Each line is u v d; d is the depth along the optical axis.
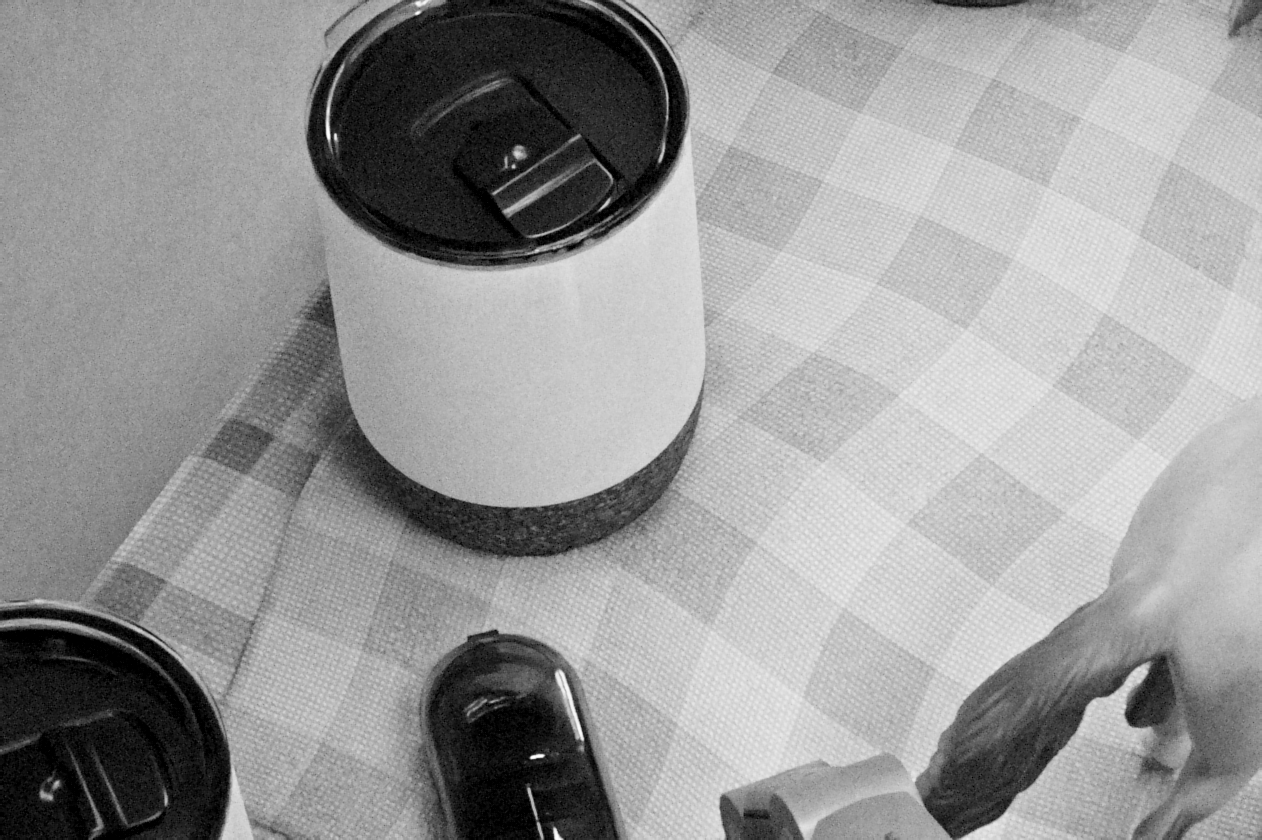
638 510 0.770
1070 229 0.825
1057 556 0.769
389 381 0.727
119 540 1.056
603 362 0.714
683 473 0.786
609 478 0.748
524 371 0.708
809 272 0.819
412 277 0.689
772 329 0.809
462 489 0.746
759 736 0.742
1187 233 0.824
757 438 0.791
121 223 0.971
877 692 0.750
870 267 0.817
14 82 0.884
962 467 0.783
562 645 0.759
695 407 0.764
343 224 0.694
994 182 0.834
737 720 0.744
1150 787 0.735
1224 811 0.731
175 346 1.036
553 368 0.709
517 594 0.767
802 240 0.825
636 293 0.705
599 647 0.758
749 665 0.754
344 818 0.734
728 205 0.832
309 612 0.765
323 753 0.744
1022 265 0.818
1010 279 0.815
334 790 0.739
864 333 0.806
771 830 0.575
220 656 0.760
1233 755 0.646
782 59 0.857
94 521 1.034
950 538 0.771
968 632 0.759
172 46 0.956
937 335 0.805
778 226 0.827
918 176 0.835
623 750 0.743
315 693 0.753
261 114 1.026
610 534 0.772
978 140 0.841
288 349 0.810
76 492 1.014
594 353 0.710
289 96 1.039
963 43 0.860
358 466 0.788
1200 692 0.629
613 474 0.747
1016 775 0.651
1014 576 0.767
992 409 0.793
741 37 0.861
